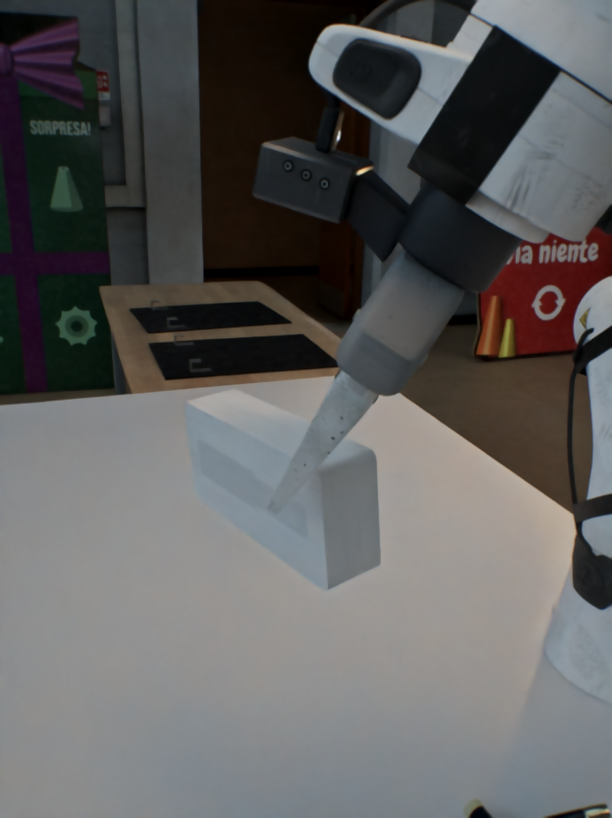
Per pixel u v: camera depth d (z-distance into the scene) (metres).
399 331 0.279
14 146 3.493
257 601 0.820
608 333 0.644
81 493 1.054
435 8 4.646
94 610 0.797
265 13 6.444
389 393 0.283
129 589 0.835
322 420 0.315
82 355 3.840
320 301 5.981
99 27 4.090
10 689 0.681
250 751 0.620
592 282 4.737
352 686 0.697
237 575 0.868
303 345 2.047
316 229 7.283
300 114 6.843
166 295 2.664
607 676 0.684
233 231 7.025
